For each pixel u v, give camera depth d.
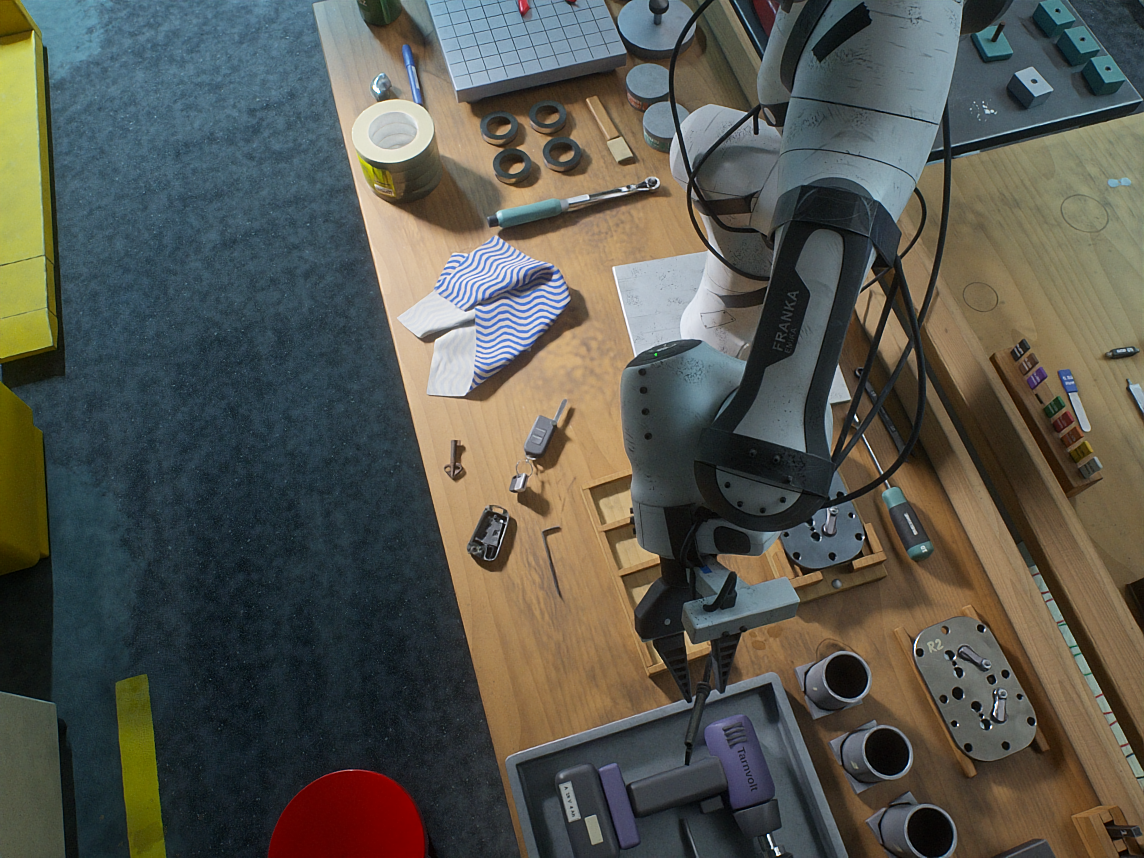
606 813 0.965
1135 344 1.250
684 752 1.056
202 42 2.730
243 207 2.462
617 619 1.126
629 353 1.289
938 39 0.587
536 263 1.308
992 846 1.015
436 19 1.506
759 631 1.120
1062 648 1.042
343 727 1.884
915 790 1.041
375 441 2.163
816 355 0.606
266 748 1.866
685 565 0.731
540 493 1.198
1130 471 1.168
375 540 2.058
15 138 2.461
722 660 0.822
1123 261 1.309
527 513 1.186
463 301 1.302
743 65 1.470
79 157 2.539
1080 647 1.104
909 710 1.079
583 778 0.976
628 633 1.119
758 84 0.877
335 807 1.556
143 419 2.188
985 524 1.121
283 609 1.990
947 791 1.040
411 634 1.967
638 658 1.106
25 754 1.682
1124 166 1.385
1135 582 1.086
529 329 1.290
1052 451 1.110
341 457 2.146
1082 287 1.290
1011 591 1.102
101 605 1.993
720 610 0.676
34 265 2.281
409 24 1.570
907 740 0.980
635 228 1.382
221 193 2.483
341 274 2.368
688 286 1.326
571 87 1.506
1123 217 1.343
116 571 2.026
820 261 0.596
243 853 1.781
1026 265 1.306
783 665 1.102
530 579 1.148
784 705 1.053
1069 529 1.064
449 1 1.524
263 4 2.800
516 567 1.155
